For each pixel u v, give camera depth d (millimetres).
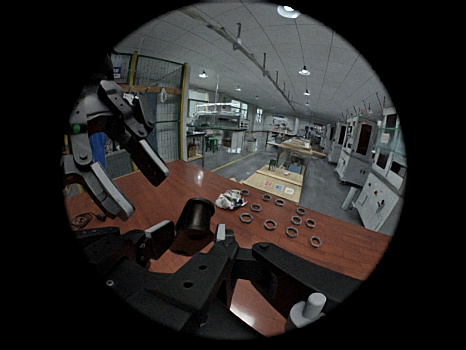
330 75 2125
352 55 947
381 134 965
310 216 526
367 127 1803
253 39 1563
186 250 84
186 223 71
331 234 400
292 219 494
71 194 1017
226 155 3926
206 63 2878
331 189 2303
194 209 79
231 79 4493
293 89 4498
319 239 373
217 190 706
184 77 1638
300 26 876
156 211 478
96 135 779
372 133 1745
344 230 406
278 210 574
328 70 1926
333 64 1571
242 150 4713
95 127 52
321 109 6785
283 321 132
